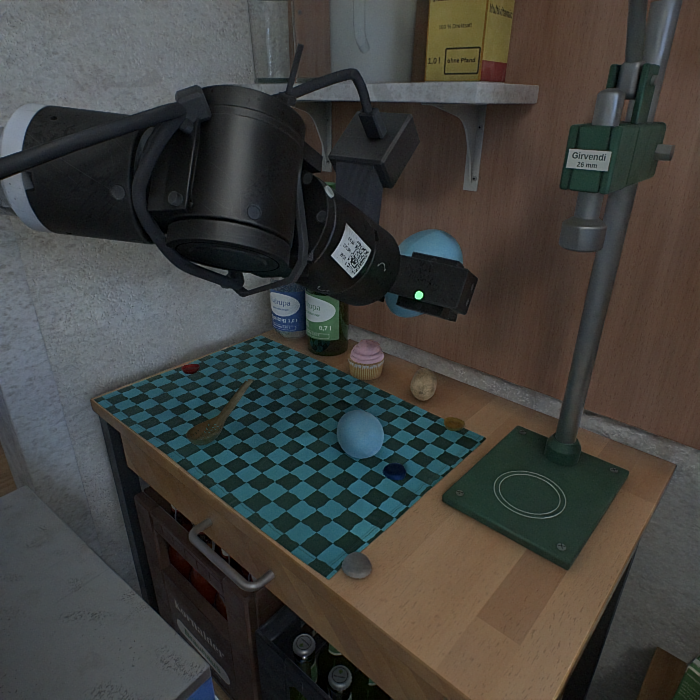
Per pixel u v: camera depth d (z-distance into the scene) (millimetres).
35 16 664
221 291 1010
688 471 676
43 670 443
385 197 841
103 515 962
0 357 745
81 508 914
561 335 718
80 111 232
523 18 621
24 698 422
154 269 891
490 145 698
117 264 840
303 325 983
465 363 841
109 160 221
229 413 761
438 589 501
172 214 226
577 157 433
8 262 716
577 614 478
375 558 534
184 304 957
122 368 902
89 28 712
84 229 240
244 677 776
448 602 488
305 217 274
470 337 819
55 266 771
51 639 468
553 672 430
